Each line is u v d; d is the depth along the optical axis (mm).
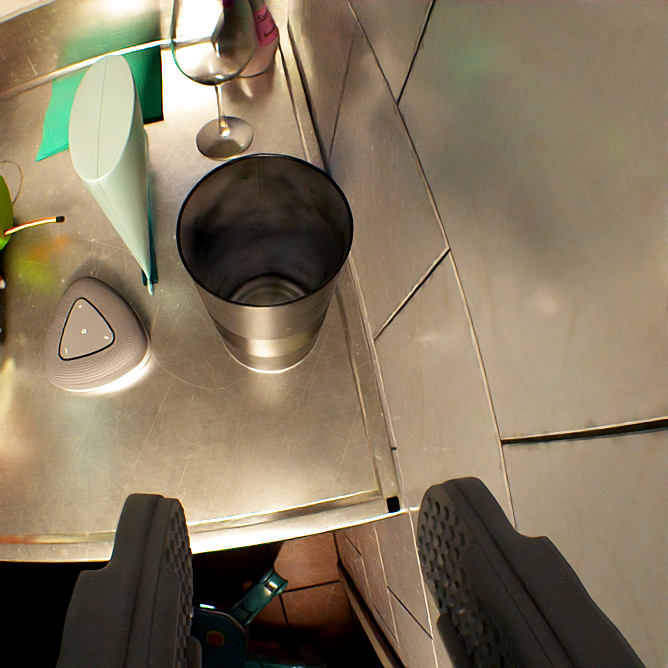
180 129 482
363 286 416
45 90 484
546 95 117
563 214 128
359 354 429
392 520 457
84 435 388
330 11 323
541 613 52
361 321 437
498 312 186
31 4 352
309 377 427
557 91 111
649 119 79
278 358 366
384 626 624
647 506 102
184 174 466
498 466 205
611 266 111
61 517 364
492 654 58
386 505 397
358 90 307
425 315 275
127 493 381
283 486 400
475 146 172
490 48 137
